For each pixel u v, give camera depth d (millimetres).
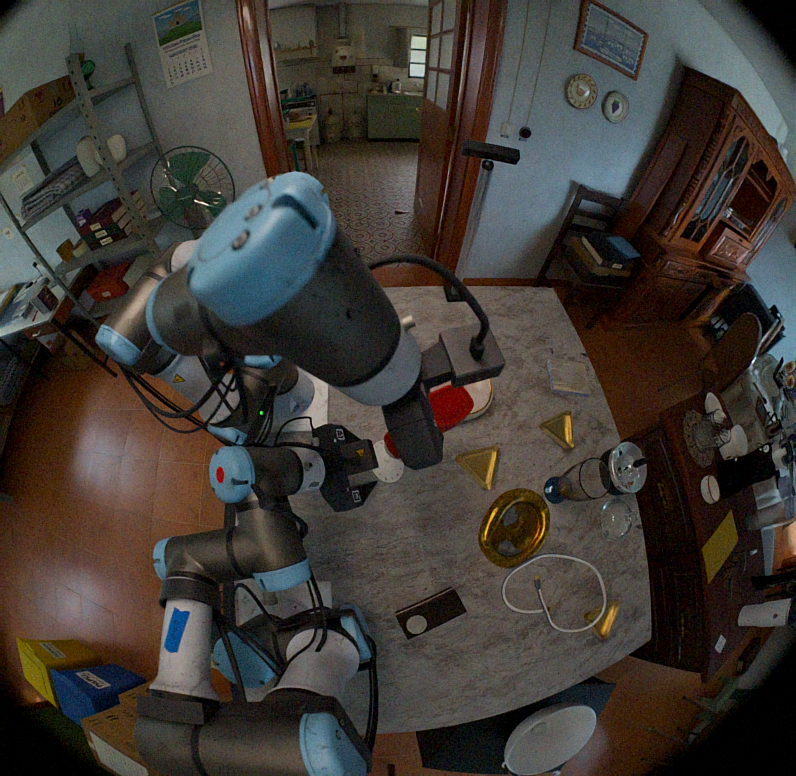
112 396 1486
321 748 58
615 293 1486
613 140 1007
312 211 87
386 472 551
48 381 1511
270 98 919
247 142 1045
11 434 1171
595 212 1384
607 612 337
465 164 1259
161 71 620
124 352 233
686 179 829
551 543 460
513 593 409
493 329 773
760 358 782
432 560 462
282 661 219
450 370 207
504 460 571
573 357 721
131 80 552
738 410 718
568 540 458
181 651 119
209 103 834
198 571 202
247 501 250
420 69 3337
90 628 595
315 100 3312
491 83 863
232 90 813
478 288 864
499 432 608
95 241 937
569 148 1111
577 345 745
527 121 1015
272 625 255
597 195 1272
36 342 1518
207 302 88
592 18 451
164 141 914
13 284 1166
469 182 1329
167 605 159
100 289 1212
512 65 782
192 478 1250
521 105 950
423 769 365
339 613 274
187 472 1265
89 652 465
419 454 210
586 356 723
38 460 1123
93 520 1009
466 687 295
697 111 532
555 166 1218
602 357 1683
